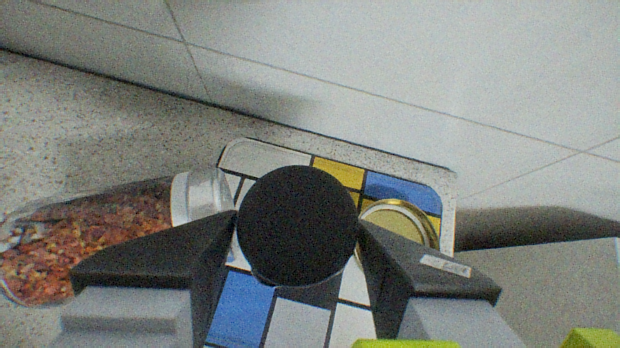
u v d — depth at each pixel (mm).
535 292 303
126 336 55
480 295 72
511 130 191
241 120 251
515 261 341
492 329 64
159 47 199
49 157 220
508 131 193
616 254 237
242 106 249
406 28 138
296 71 188
